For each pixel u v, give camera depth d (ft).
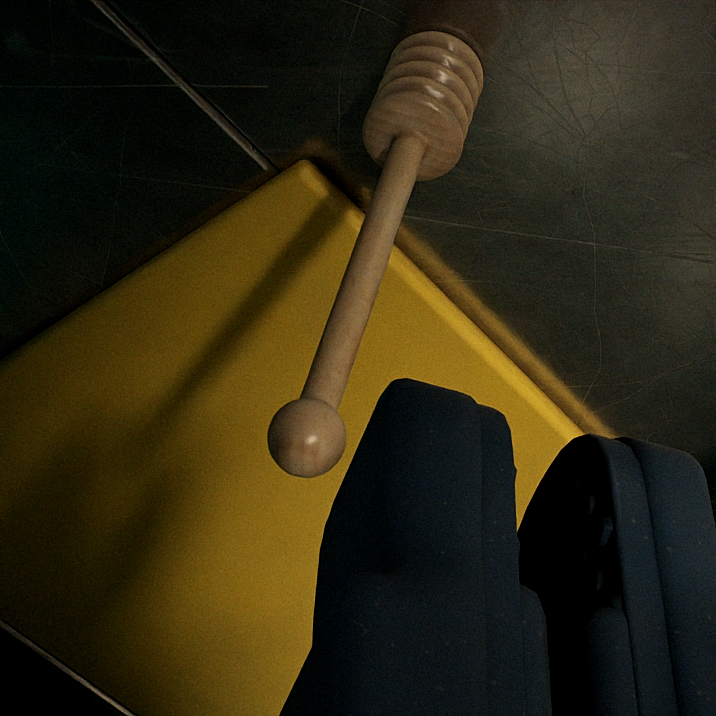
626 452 0.395
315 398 0.684
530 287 1.032
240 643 1.470
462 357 1.071
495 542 0.348
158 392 1.199
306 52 0.931
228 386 1.169
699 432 1.096
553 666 0.385
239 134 1.003
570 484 0.405
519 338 1.073
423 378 1.100
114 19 0.954
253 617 1.426
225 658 1.501
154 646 1.522
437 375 1.093
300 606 1.388
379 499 0.365
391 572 0.330
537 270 1.018
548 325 1.055
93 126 1.028
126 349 1.168
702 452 1.112
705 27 0.843
